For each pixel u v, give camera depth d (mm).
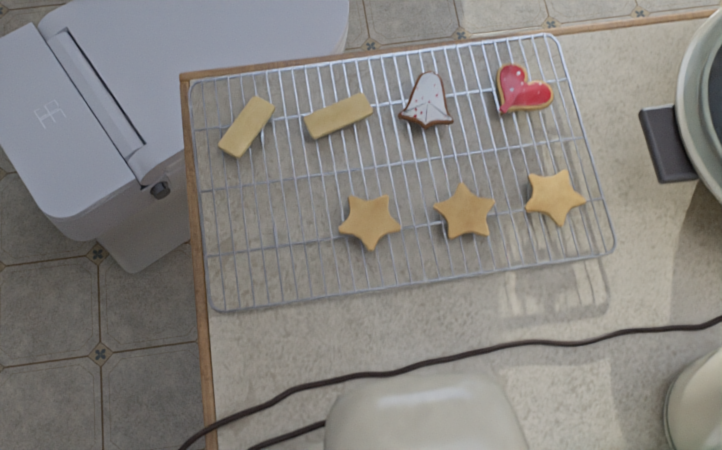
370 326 753
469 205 771
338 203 798
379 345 747
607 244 784
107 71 1388
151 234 1606
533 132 827
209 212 794
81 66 1395
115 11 1432
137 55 1400
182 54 1401
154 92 1374
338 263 775
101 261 1739
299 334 750
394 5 1982
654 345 748
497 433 387
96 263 1737
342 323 754
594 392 732
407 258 758
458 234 761
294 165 813
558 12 1976
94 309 1700
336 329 752
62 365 1657
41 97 1369
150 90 1375
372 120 832
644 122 749
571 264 776
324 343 747
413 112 806
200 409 1627
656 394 732
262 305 742
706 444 641
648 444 716
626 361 743
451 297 764
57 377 1649
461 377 404
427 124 802
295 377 736
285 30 1420
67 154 1331
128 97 1370
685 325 750
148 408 1627
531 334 751
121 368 1656
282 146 820
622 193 803
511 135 826
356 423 391
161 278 1726
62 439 1604
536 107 810
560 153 819
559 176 782
